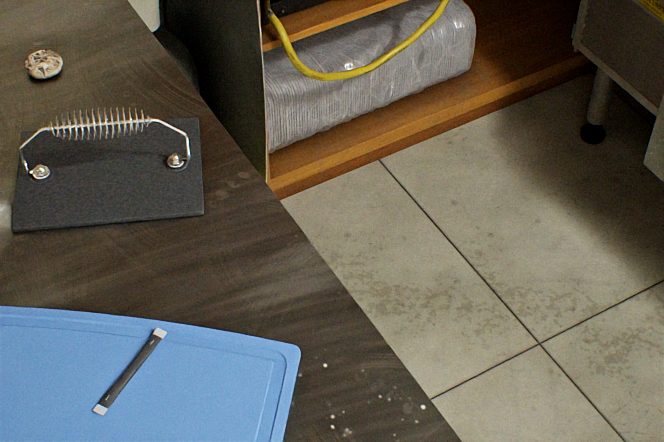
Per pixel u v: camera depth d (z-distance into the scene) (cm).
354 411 106.5
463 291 237.2
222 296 116.1
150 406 105.7
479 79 268.3
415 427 105.3
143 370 108.6
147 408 105.6
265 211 124.5
